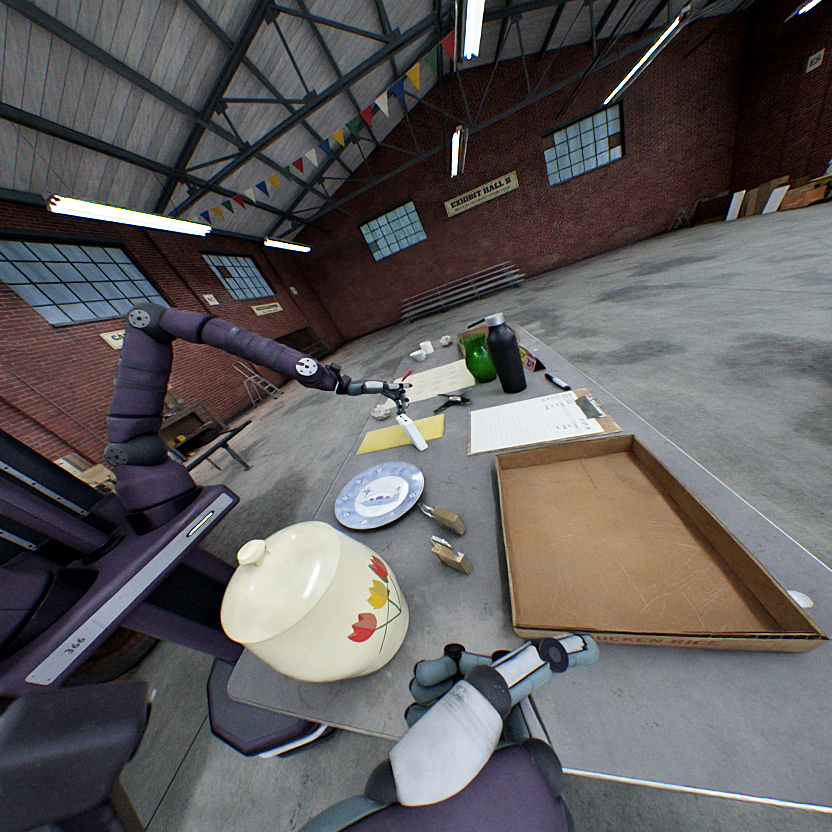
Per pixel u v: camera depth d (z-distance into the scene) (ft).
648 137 23.623
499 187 27.916
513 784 0.260
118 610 1.359
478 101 23.750
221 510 2.012
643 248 23.165
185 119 13.485
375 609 0.862
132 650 3.740
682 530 1.009
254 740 1.965
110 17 8.700
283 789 2.126
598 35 19.790
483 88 23.114
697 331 6.547
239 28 11.359
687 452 3.683
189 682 3.310
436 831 0.223
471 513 1.534
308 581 0.760
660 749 0.594
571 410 2.004
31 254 11.997
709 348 5.693
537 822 0.240
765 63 18.604
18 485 1.656
